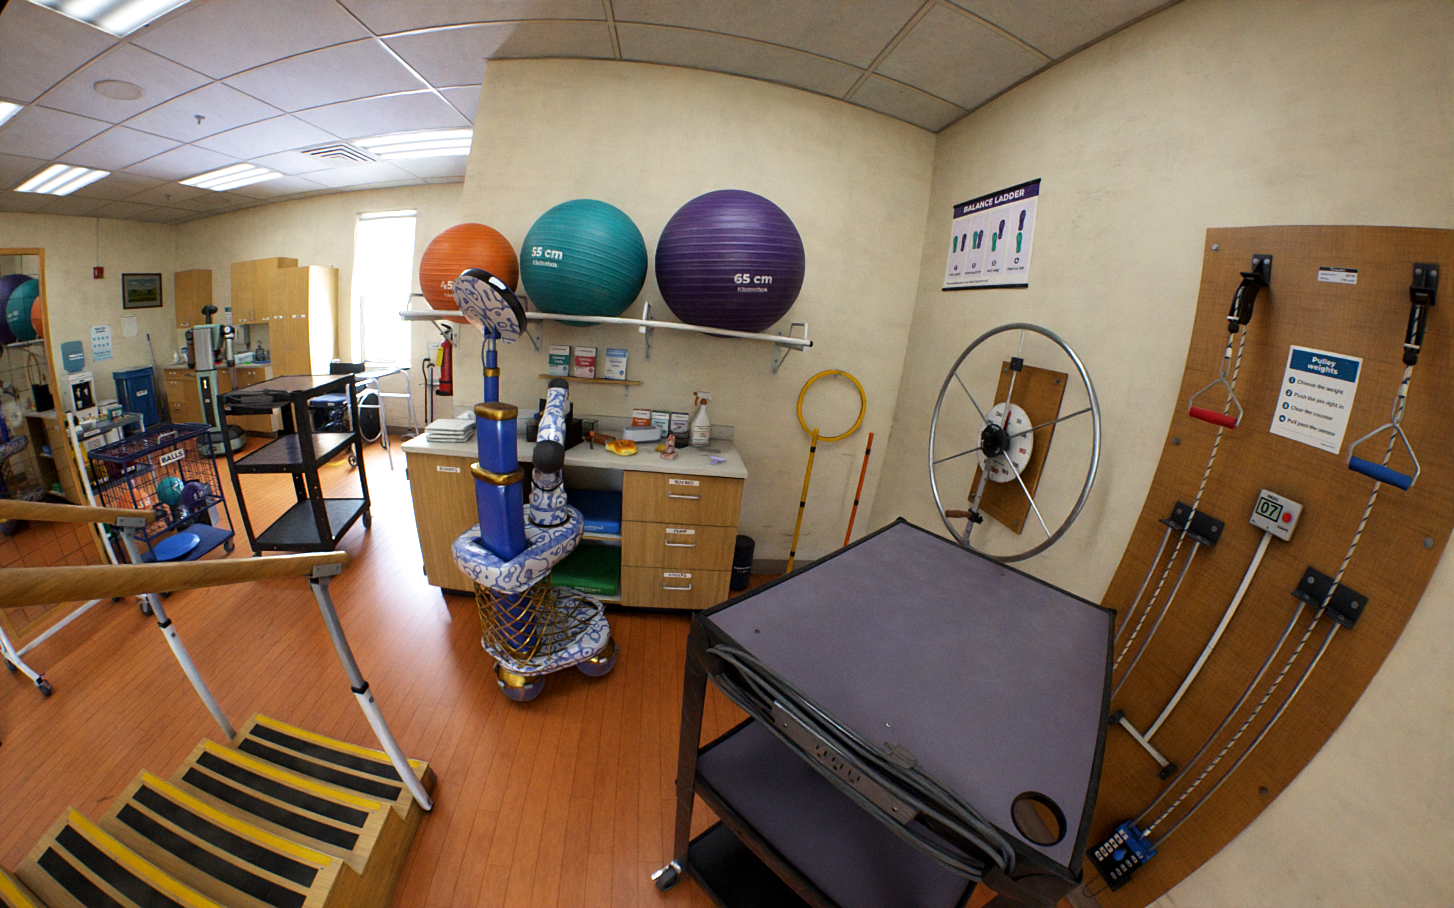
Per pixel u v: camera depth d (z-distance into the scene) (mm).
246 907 271
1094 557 1067
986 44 1073
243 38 627
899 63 1362
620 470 2257
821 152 1882
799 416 2305
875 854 541
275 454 1557
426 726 1159
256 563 435
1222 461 675
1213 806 493
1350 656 313
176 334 2783
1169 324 826
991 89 1351
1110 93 846
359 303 3587
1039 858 247
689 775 673
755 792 656
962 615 652
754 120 1778
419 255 3479
